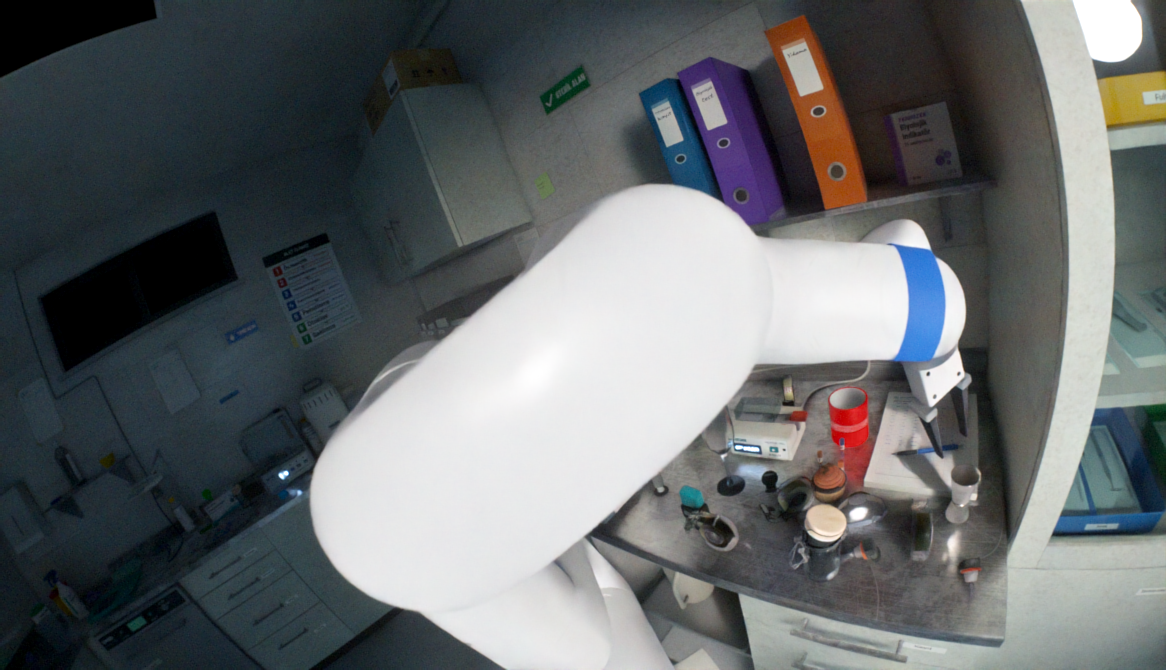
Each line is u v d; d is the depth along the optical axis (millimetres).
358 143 2112
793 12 568
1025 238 291
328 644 1285
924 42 433
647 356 109
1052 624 222
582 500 111
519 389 102
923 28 420
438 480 97
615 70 897
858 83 558
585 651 207
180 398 1389
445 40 1246
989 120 323
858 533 460
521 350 103
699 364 115
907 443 545
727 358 119
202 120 1095
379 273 2242
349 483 94
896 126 450
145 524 1128
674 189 126
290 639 1171
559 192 1226
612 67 898
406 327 2343
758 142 635
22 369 720
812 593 412
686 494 634
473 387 101
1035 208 243
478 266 1756
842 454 616
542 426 103
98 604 660
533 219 1366
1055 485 230
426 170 1109
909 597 324
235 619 1028
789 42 447
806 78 459
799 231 783
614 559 922
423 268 1491
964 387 313
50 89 372
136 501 1120
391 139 1186
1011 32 168
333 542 93
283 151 1817
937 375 312
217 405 1534
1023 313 328
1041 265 251
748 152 585
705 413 123
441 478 97
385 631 1504
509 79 1141
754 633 566
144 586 813
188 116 1008
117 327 1197
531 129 1181
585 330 105
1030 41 144
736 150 590
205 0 600
